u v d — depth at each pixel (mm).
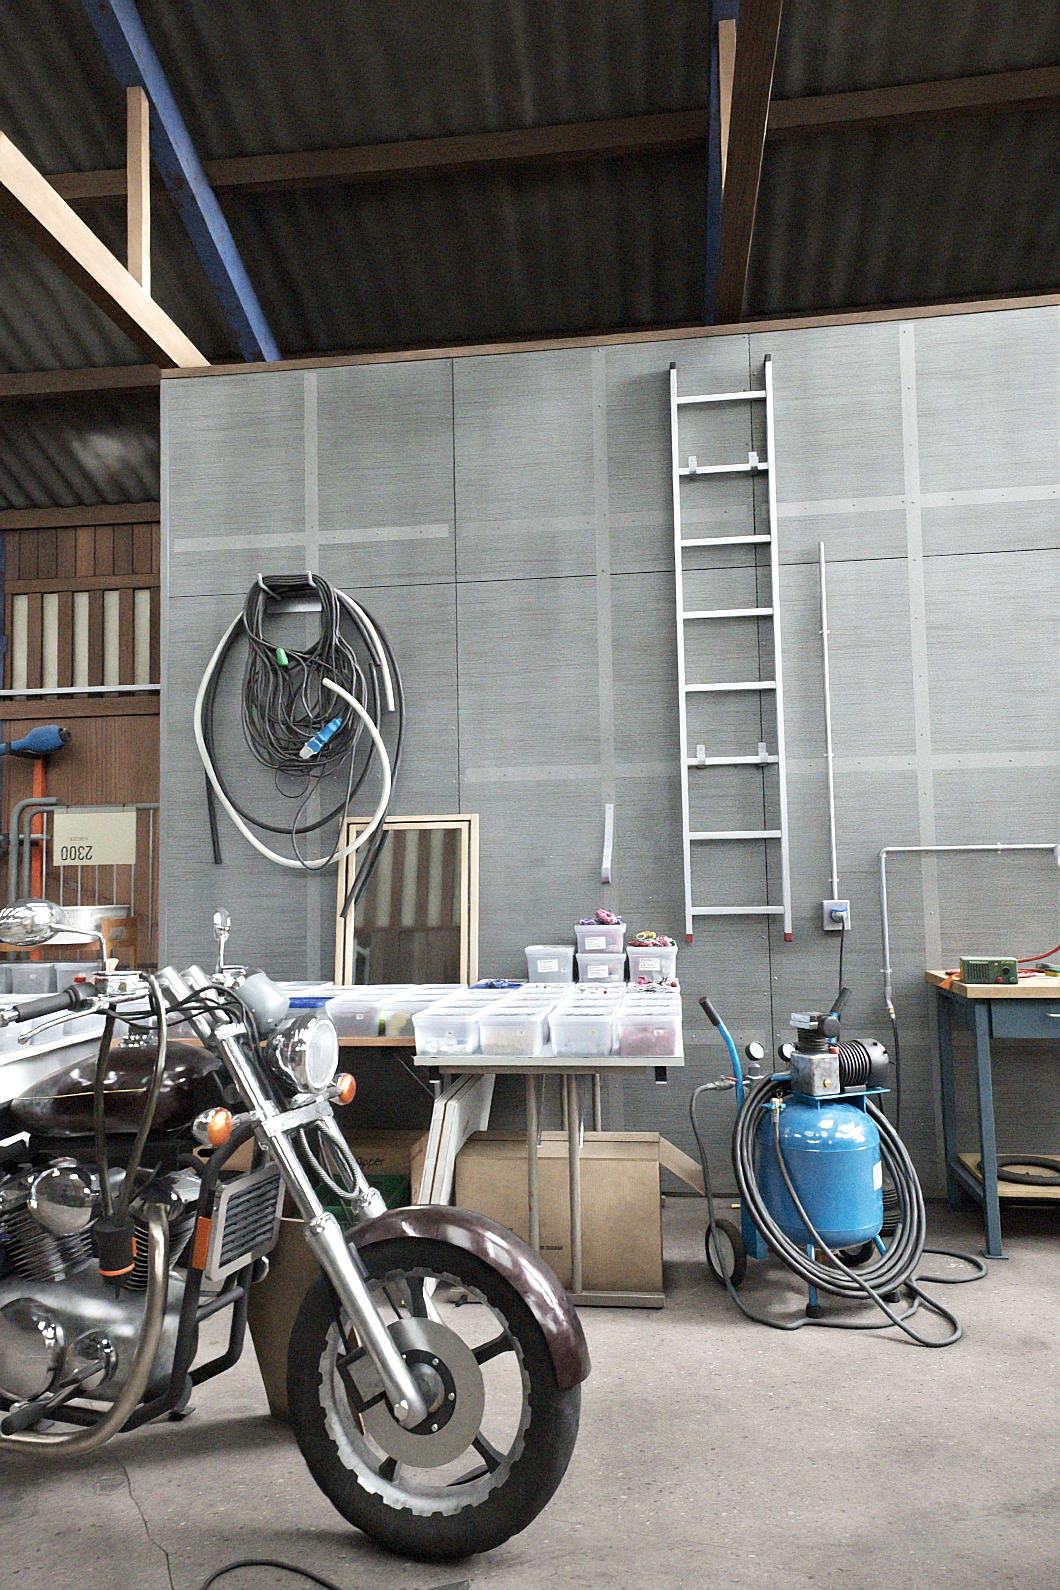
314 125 5425
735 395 4478
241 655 4713
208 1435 2552
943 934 4264
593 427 4590
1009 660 4309
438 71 5184
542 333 6527
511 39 5045
